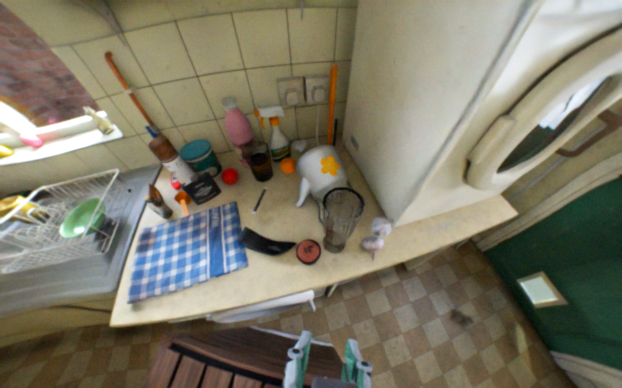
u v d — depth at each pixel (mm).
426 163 322
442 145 278
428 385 812
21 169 504
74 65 367
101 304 607
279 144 626
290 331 1024
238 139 558
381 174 494
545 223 855
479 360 859
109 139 543
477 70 195
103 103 462
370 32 390
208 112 596
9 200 462
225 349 413
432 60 256
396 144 400
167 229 496
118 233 493
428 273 1236
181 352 352
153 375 308
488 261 1265
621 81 197
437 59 247
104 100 458
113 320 335
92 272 408
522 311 1001
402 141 377
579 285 706
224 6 398
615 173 563
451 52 221
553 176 788
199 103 564
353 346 180
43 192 589
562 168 739
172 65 459
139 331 960
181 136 633
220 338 507
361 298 1145
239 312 548
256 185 617
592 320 673
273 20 448
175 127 600
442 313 1060
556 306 805
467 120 227
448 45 222
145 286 388
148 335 953
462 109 230
